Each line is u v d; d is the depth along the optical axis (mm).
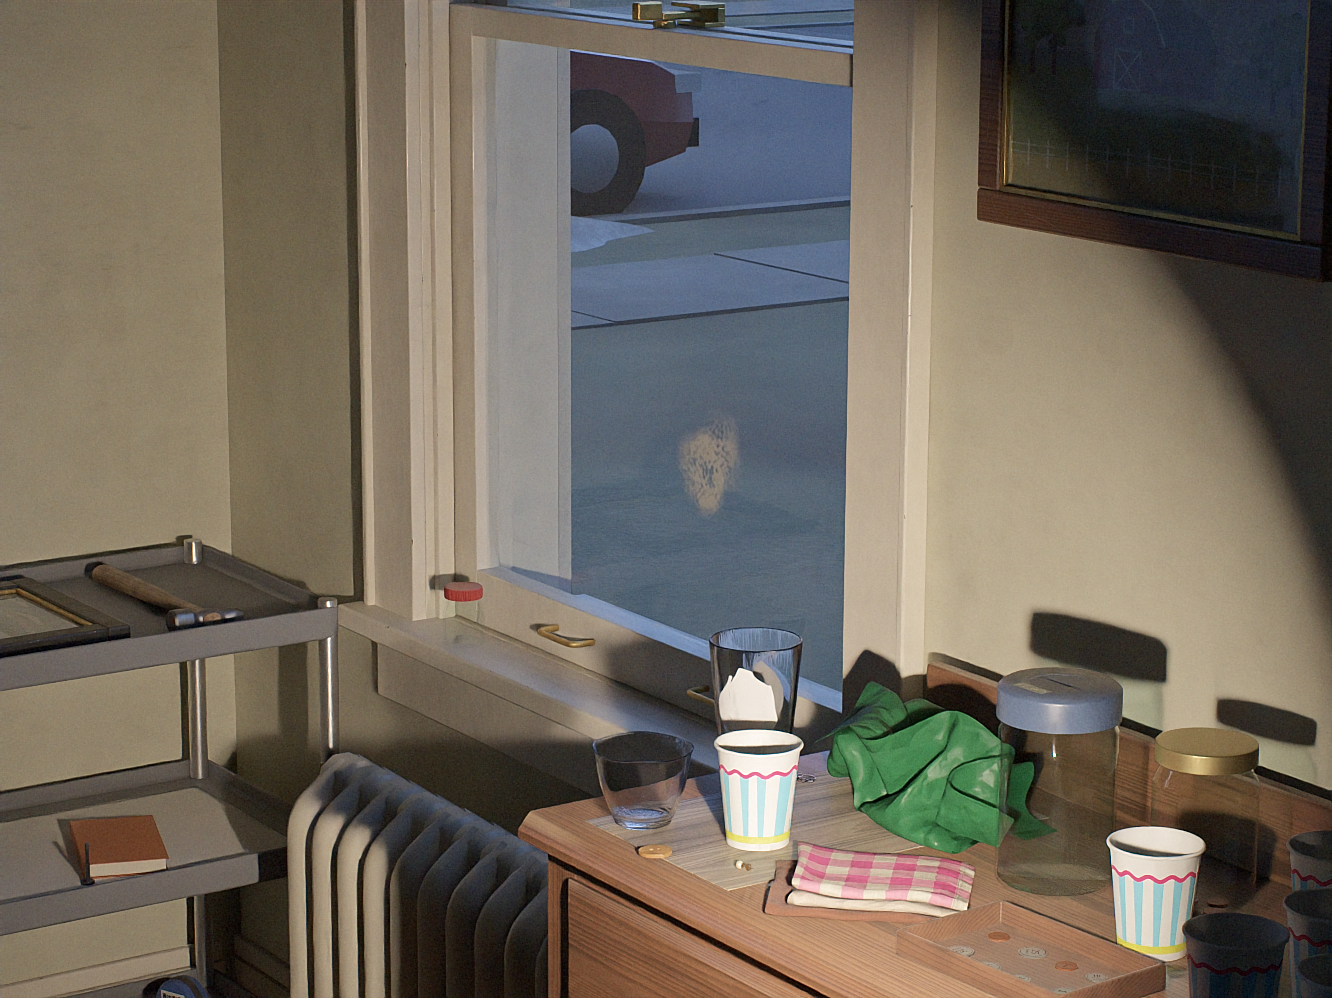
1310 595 2851
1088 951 2657
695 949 2829
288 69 4307
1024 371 3135
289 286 4380
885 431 3295
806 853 2863
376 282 4137
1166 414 2976
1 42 4293
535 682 3889
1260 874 2863
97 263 4428
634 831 2975
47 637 4042
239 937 4732
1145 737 2980
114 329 4460
